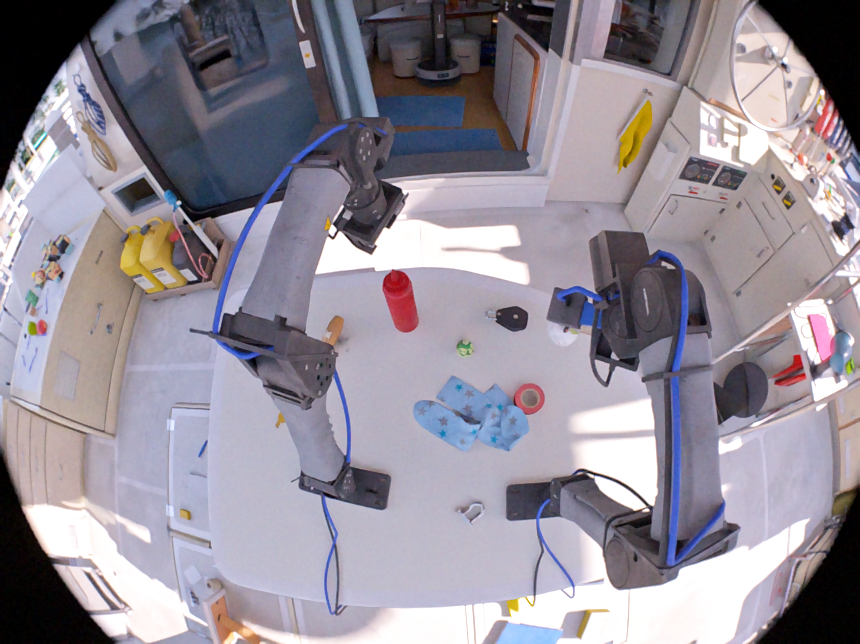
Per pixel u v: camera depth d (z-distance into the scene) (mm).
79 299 1117
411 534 570
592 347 330
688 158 1145
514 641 608
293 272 294
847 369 522
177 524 764
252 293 288
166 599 895
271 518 578
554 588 500
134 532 1054
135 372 1485
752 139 915
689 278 236
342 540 563
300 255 298
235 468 623
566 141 1468
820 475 931
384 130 400
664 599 900
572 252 1705
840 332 465
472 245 1736
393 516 587
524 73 1458
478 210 1844
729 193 1304
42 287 1048
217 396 698
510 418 657
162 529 1096
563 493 444
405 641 637
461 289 795
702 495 177
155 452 1283
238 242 285
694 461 188
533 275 1648
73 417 971
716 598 814
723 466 1152
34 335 867
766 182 1027
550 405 671
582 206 1855
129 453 1265
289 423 397
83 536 882
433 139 2140
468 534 566
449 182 1664
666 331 230
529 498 579
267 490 605
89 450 1238
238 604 657
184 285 1632
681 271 232
